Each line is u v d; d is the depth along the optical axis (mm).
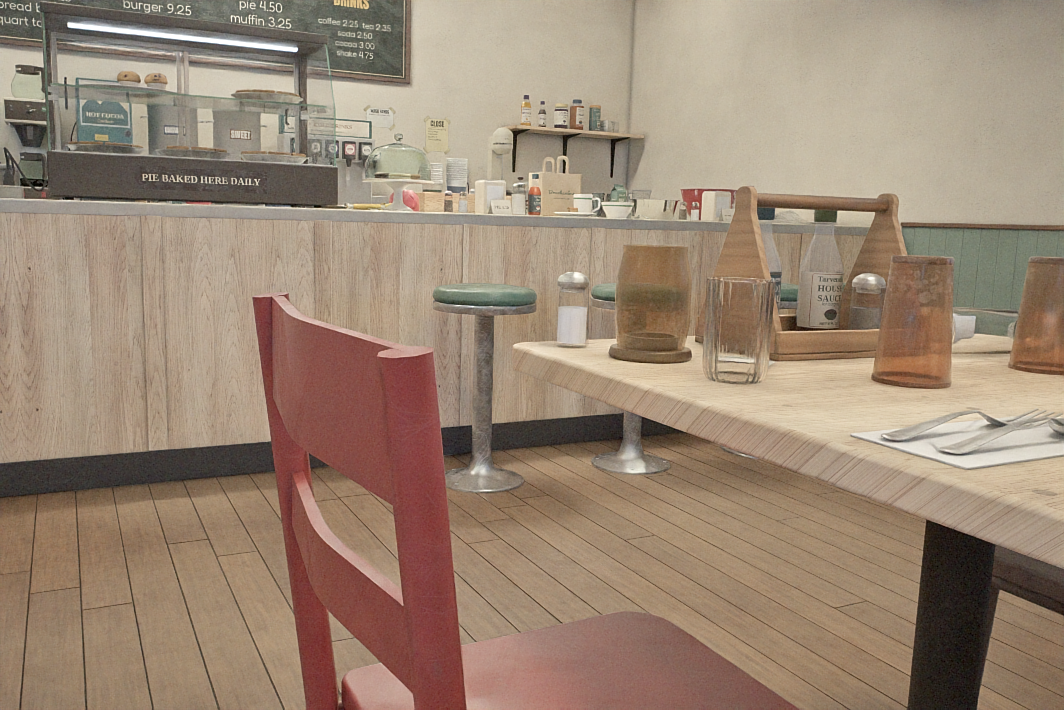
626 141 6490
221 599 2150
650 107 6240
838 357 1083
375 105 5648
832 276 1192
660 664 929
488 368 3104
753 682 898
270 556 2427
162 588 2202
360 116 5616
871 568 2472
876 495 623
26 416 2848
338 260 3216
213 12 5134
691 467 3445
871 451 637
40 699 1691
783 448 702
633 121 6431
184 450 3070
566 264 3629
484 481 3098
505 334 3554
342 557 629
